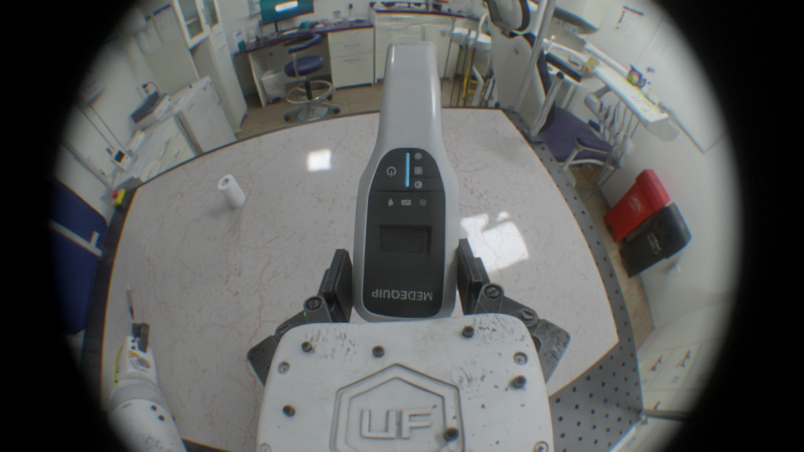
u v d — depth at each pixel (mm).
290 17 1496
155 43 572
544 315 407
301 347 76
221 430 248
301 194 524
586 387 316
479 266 134
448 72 2327
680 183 790
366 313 141
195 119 954
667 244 859
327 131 636
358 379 66
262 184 536
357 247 148
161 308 352
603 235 1500
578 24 1170
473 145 631
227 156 590
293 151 594
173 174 561
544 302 421
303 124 655
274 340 104
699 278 641
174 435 80
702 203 606
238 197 483
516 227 506
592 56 1220
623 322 382
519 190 561
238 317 379
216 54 1157
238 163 574
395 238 145
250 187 531
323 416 54
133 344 135
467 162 595
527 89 732
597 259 473
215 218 484
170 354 304
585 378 328
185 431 216
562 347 81
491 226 504
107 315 287
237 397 298
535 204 542
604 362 339
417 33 1837
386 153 147
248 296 402
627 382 296
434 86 151
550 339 86
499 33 679
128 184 531
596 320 393
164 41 610
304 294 415
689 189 710
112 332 269
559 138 1058
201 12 731
